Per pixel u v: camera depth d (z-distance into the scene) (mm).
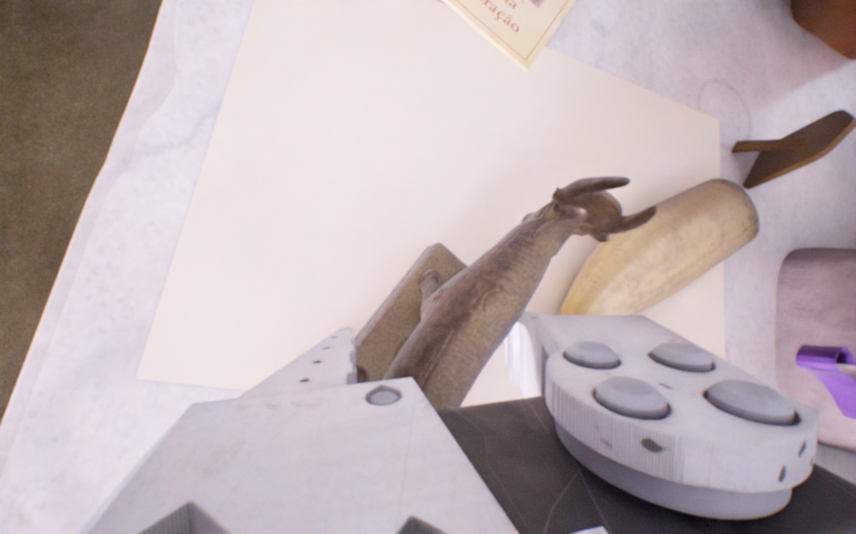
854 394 169
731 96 260
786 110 278
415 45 188
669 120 236
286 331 147
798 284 233
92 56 868
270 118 159
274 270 150
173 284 138
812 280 228
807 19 296
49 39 847
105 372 128
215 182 149
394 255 166
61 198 804
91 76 860
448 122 186
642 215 76
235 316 143
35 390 122
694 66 254
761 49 281
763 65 278
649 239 173
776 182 259
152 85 149
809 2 291
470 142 188
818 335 217
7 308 745
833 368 162
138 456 127
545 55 213
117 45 888
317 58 171
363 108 173
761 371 224
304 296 151
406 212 171
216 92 155
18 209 778
